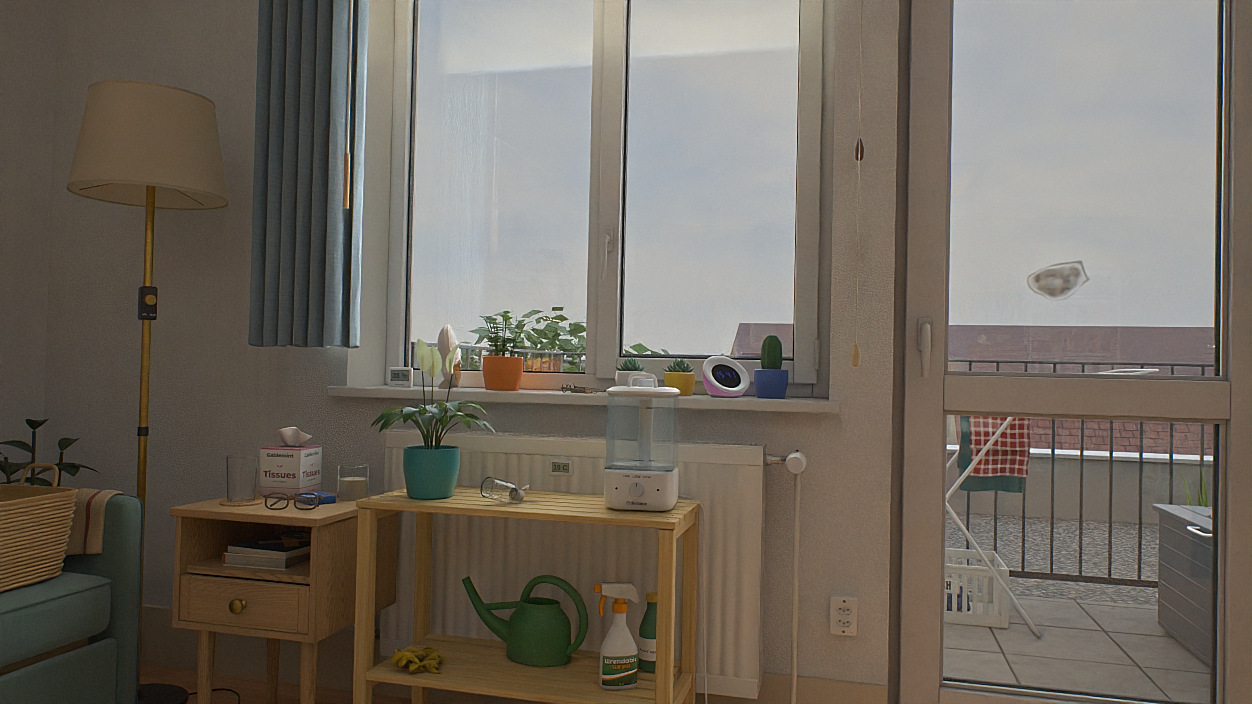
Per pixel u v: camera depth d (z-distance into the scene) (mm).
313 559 1978
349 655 2502
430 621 2322
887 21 2177
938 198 2265
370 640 1983
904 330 2332
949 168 2282
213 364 2657
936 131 2270
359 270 2358
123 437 2736
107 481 2747
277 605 2001
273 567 2074
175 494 2682
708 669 2130
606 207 2543
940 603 2263
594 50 2586
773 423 2226
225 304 2651
